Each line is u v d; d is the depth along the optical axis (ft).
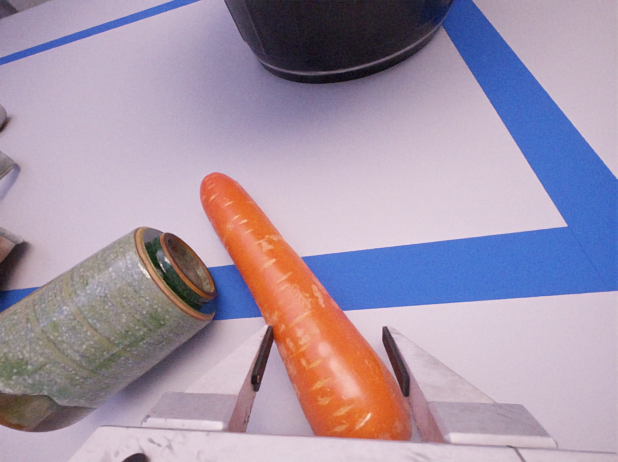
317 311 0.383
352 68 0.740
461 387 0.252
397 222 0.544
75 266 0.395
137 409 0.489
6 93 1.361
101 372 0.360
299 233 0.585
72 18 1.705
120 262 0.367
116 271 0.361
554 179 0.511
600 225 0.456
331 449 0.171
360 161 0.639
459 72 0.703
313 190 0.631
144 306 0.358
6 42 1.791
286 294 0.403
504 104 0.620
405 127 0.657
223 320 0.531
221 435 0.185
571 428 0.352
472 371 0.404
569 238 0.458
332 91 0.784
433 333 0.438
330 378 0.323
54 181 0.894
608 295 0.409
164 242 0.418
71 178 0.879
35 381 0.333
